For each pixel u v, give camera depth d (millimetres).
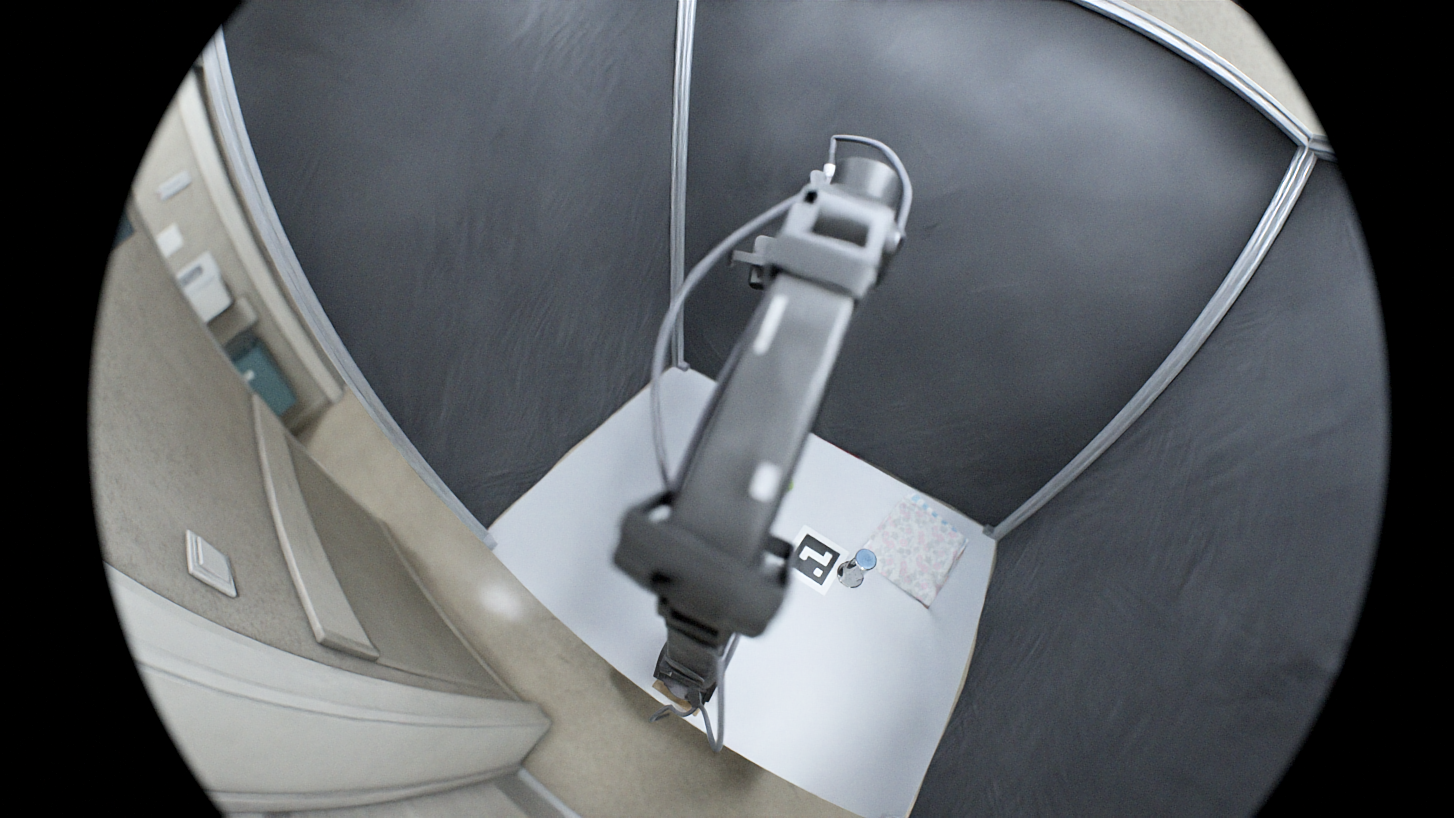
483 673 918
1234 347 230
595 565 609
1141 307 340
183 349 310
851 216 217
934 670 531
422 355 386
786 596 162
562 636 1171
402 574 1015
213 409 376
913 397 653
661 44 416
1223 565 175
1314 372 113
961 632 575
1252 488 169
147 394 174
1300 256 126
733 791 899
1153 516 299
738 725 468
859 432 774
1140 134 229
